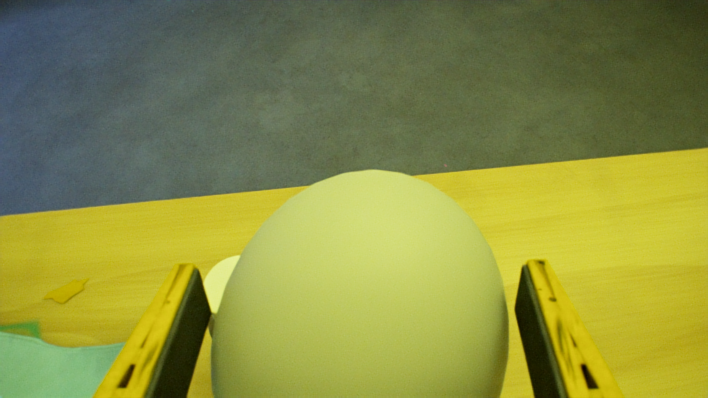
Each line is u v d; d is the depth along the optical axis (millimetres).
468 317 96
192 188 1506
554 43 1761
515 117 1583
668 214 329
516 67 1704
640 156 357
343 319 91
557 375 83
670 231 322
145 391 84
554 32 1794
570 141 1519
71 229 351
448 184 353
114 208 359
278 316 94
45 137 1663
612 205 336
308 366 91
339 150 1551
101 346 291
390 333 90
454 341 94
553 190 346
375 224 99
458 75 1697
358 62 1758
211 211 353
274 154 1557
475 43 1780
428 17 1872
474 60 1732
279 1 1980
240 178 1515
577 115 1574
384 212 101
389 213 101
